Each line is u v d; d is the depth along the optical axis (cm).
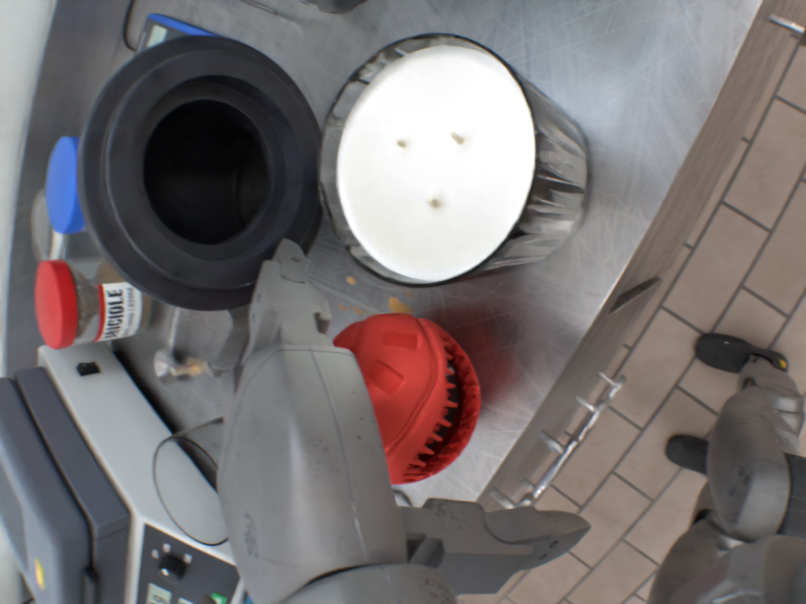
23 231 51.5
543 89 25.4
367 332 24.7
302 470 13.1
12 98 43.6
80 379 45.8
